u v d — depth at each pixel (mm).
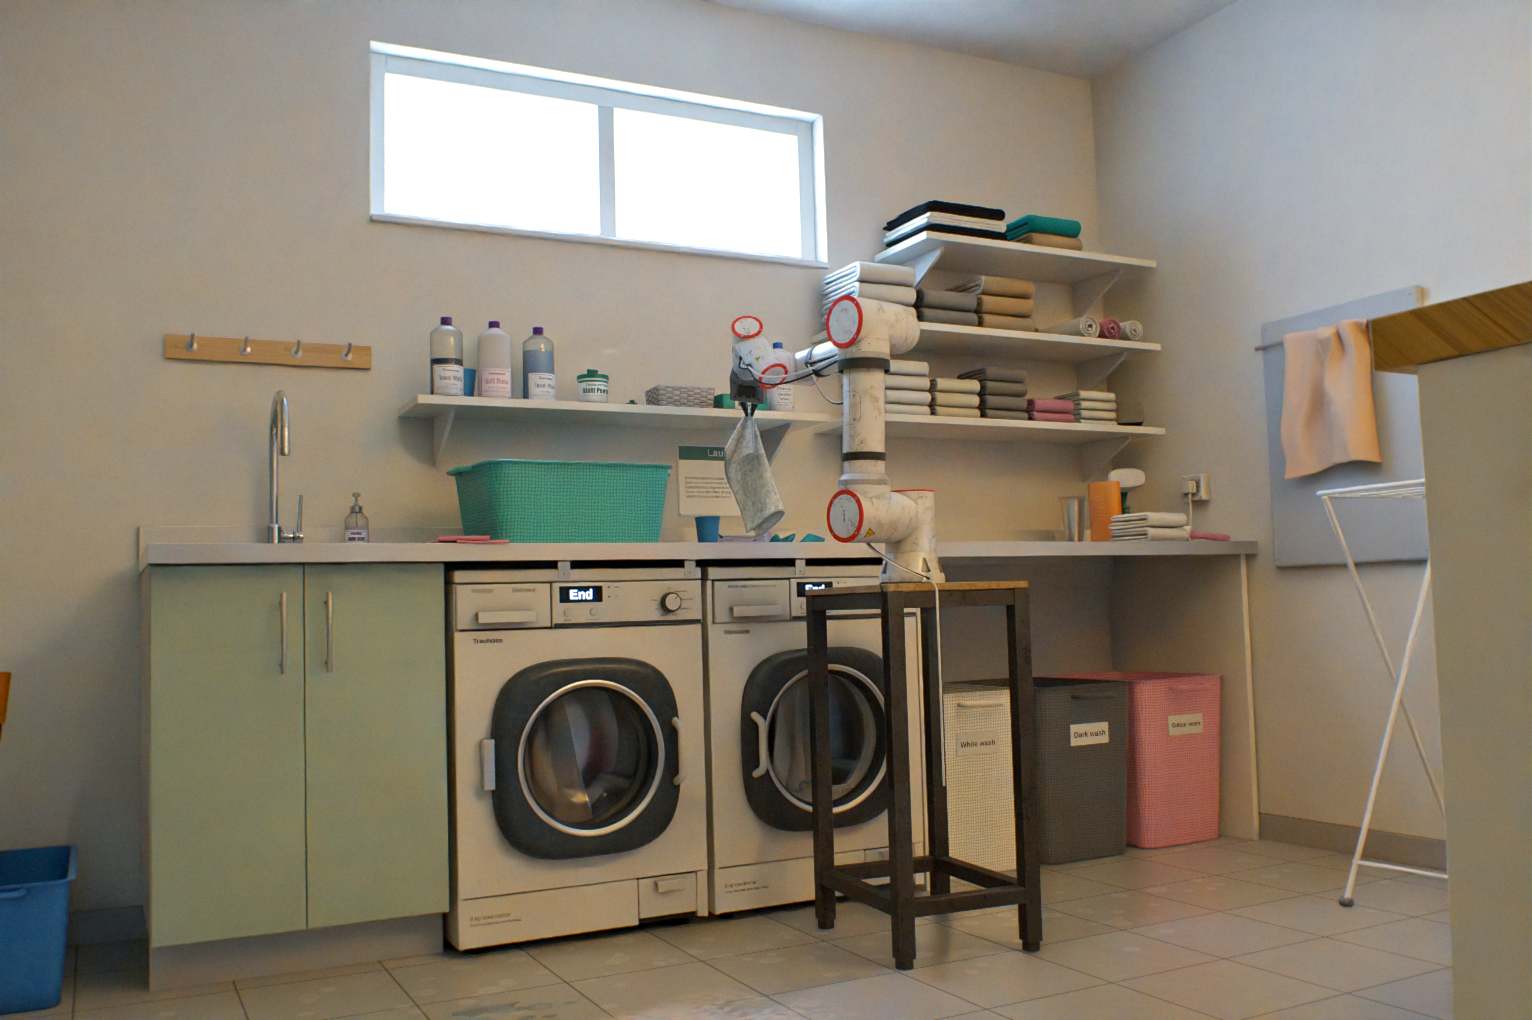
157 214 3226
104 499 3123
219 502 3243
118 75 3208
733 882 3135
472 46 3634
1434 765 3447
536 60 3718
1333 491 3098
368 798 2779
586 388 3540
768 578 3237
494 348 3429
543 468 3080
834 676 3398
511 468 3042
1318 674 3786
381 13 3523
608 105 3886
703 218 4032
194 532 3194
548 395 3519
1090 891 3322
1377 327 761
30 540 3044
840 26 4186
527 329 3645
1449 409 725
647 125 3969
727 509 3877
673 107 3984
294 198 3382
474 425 3555
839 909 3215
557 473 3097
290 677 2726
